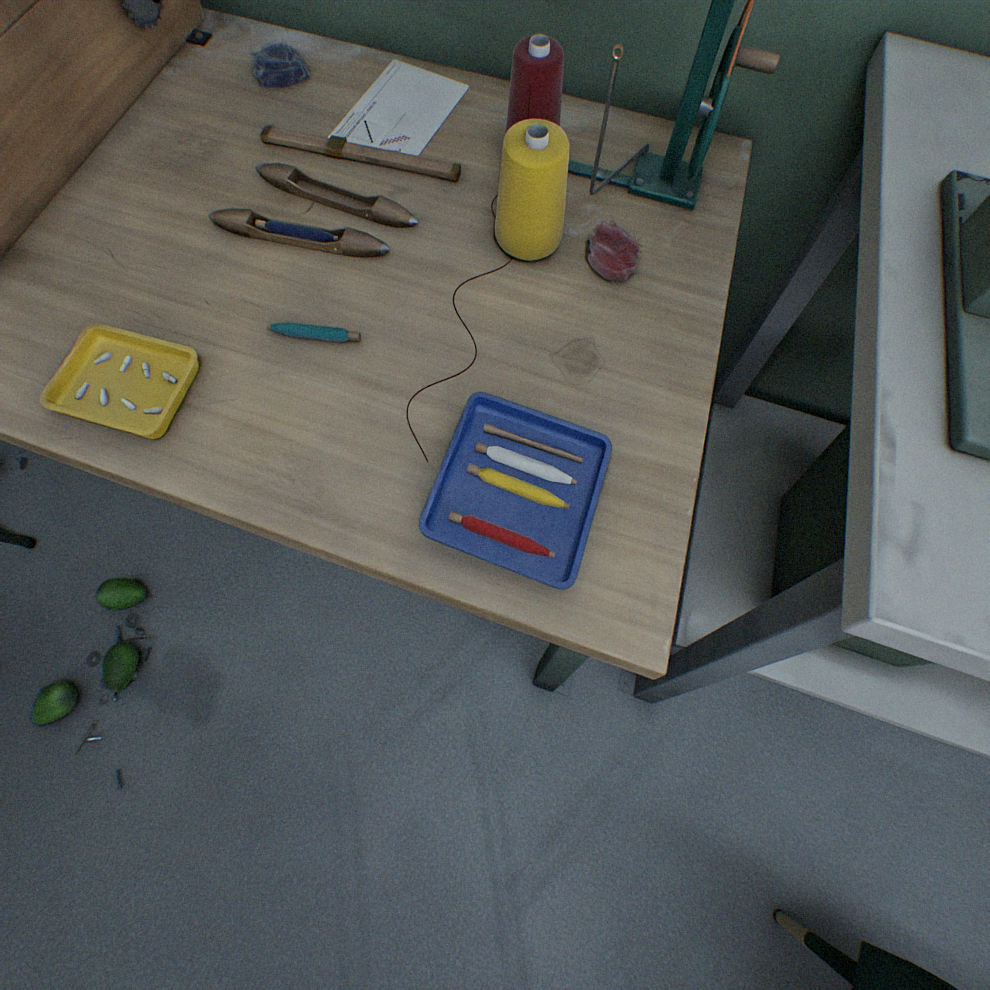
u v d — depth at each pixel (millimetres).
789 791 1178
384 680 1253
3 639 1274
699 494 1166
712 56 652
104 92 814
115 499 1411
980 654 401
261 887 1099
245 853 1120
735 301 1119
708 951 1069
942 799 1176
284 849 1124
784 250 993
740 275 1066
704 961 1063
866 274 568
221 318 707
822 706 1244
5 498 1408
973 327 490
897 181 590
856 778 1189
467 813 1154
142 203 783
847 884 1115
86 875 1102
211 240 758
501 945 1068
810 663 1035
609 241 721
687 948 1071
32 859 1110
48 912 1077
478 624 1304
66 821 1137
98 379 665
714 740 1214
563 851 1130
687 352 697
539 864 1121
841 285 1012
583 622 566
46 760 1179
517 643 1289
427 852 1126
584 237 769
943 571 424
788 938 1079
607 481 627
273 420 651
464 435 640
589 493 615
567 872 1116
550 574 581
